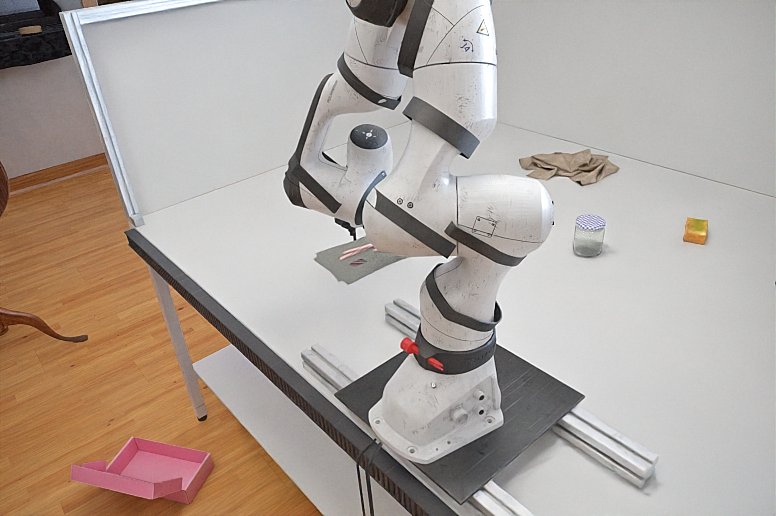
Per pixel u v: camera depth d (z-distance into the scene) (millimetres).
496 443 907
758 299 1235
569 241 1479
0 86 3747
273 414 1831
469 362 881
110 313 2746
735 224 1495
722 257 1375
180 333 1941
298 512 1798
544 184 1760
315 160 1094
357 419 1028
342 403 1063
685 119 1703
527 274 1368
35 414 2224
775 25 1450
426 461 881
